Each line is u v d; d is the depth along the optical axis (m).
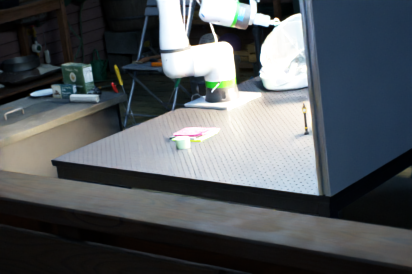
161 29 4.447
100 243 1.939
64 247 1.904
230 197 3.476
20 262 2.004
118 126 5.652
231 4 4.029
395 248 1.481
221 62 4.471
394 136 3.472
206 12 4.016
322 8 3.078
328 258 1.494
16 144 5.101
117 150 4.014
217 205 1.756
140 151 3.960
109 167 3.802
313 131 3.165
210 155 3.791
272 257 1.562
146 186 3.721
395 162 3.503
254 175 3.496
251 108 4.397
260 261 1.580
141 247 1.882
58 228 1.927
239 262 1.738
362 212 4.498
